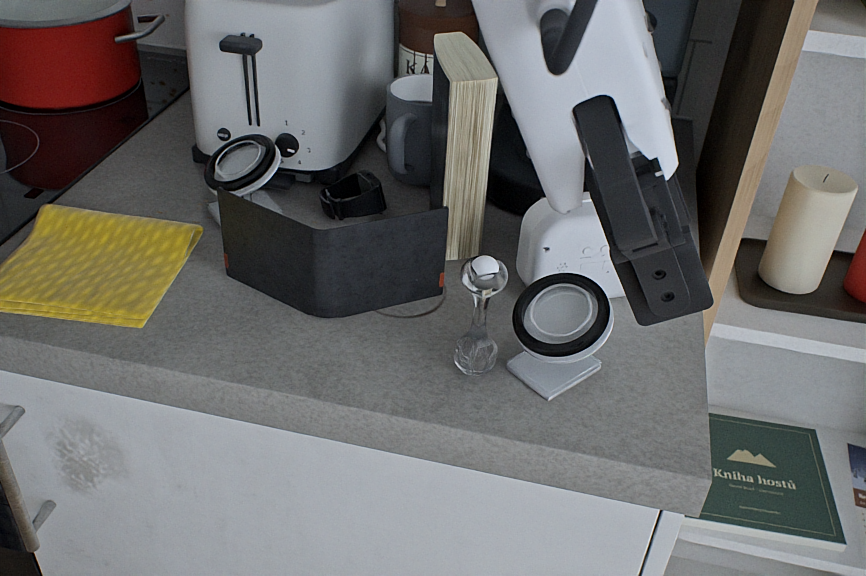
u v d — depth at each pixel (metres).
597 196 0.311
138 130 0.950
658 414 0.625
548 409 0.623
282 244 0.673
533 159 0.290
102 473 0.769
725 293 0.946
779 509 1.112
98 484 0.780
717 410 1.283
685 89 1.039
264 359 0.652
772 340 0.897
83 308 0.679
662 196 0.306
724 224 0.816
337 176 0.859
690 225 0.849
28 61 0.932
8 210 0.797
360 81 0.870
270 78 0.799
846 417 1.248
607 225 0.314
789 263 0.927
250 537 0.774
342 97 0.830
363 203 0.803
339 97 0.826
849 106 0.990
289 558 0.779
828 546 1.079
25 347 0.660
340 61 0.808
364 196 0.801
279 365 0.648
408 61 0.982
